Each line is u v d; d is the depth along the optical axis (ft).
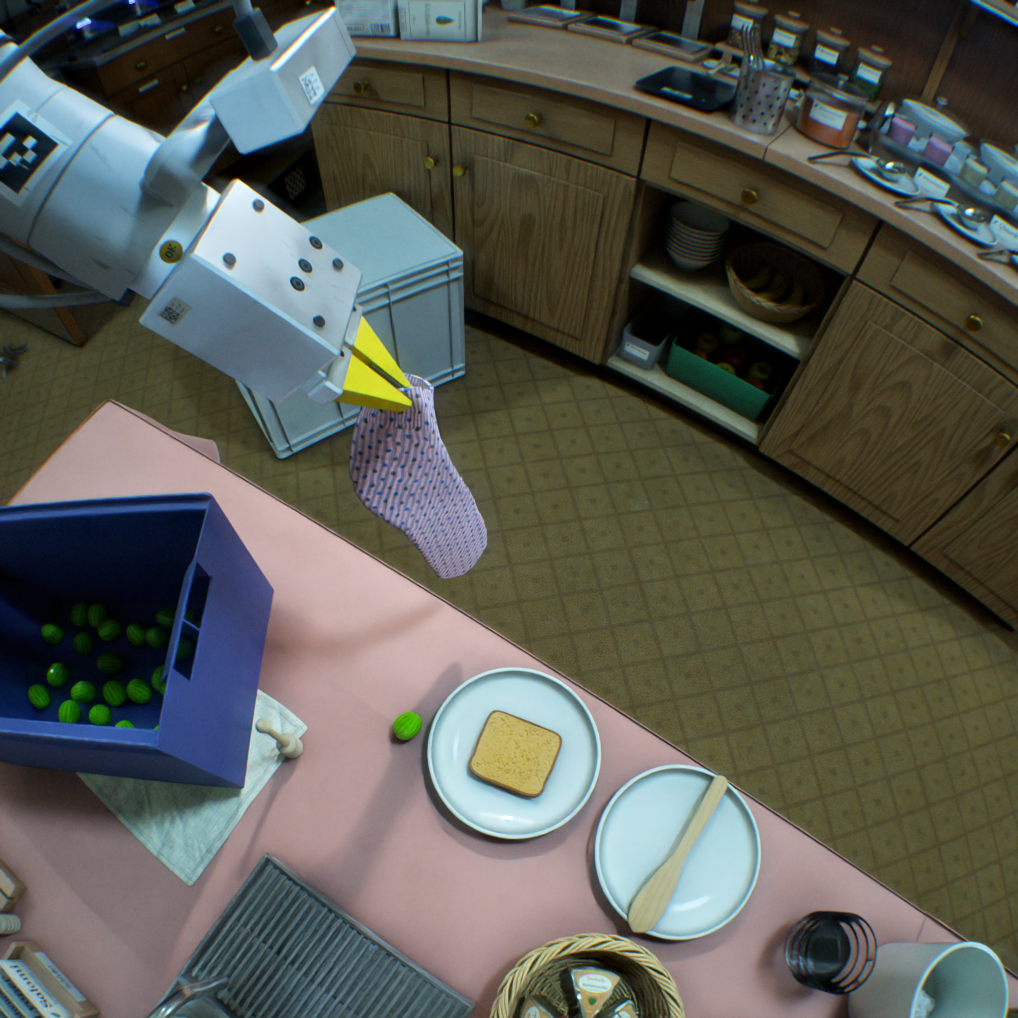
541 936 1.712
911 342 3.169
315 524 2.176
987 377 2.951
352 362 0.974
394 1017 1.600
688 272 4.281
